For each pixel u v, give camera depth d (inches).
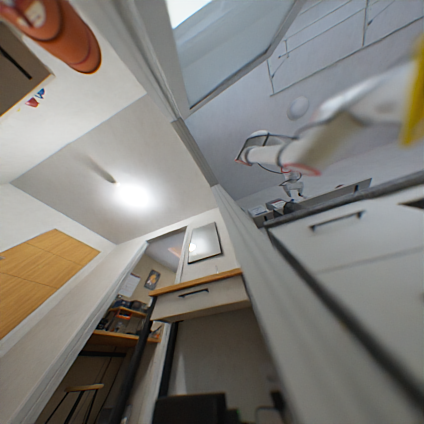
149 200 80.17
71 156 62.32
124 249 89.09
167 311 24.09
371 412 5.57
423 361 6.75
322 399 6.25
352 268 11.61
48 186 70.82
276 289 11.03
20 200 68.96
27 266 59.47
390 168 47.95
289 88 51.81
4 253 55.87
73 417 44.91
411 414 5.32
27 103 28.22
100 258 88.72
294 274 12.02
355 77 50.97
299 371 7.21
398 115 8.03
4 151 46.31
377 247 12.26
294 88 51.90
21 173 65.06
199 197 81.00
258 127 59.51
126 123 55.67
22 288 55.23
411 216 13.49
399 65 7.43
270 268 12.94
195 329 27.35
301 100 52.55
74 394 47.41
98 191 74.41
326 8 40.65
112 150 61.78
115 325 68.59
